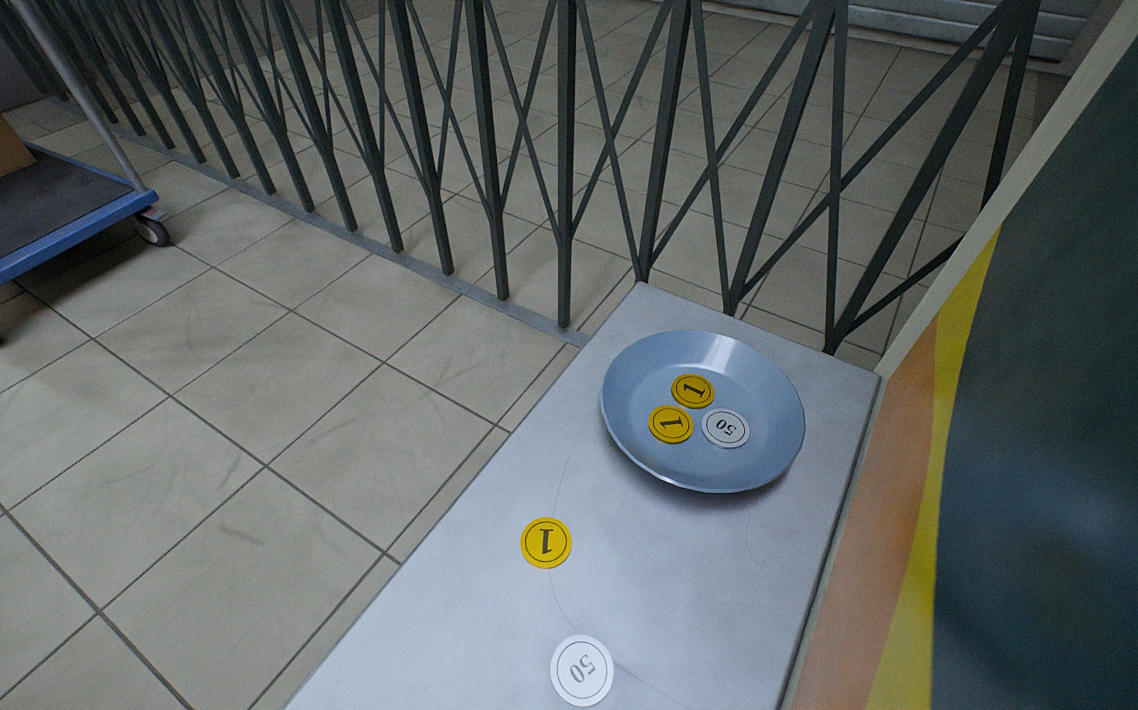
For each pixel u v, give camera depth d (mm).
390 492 964
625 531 248
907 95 2099
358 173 1703
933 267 713
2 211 1274
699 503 257
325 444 1032
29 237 1205
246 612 829
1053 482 99
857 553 198
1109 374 98
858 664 149
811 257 1419
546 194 966
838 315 1271
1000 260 194
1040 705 77
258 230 1498
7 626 815
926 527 147
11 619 822
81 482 977
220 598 842
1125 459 84
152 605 835
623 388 294
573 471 269
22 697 754
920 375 228
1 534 912
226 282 1349
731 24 2657
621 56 2372
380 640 217
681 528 249
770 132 1892
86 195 1321
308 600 841
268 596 845
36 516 933
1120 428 88
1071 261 136
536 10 2802
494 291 1327
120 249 1440
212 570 871
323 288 1337
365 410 1086
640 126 1921
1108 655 70
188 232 1491
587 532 248
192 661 784
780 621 222
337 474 988
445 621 222
